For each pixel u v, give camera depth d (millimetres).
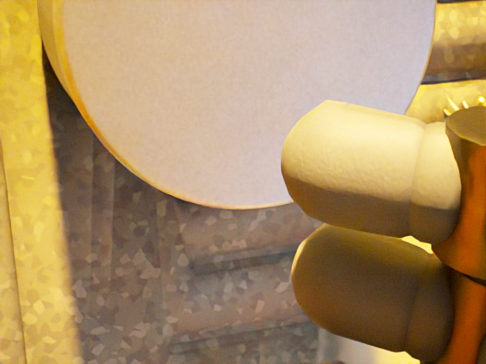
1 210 245
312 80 212
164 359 279
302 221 280
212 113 208
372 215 86
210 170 211
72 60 197
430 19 216
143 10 199
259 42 207
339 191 86
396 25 214
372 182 85
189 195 211
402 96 219
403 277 95
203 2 202
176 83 204
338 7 210
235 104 209
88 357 273
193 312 278
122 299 271
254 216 276
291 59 210
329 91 214
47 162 257
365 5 211
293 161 88
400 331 96
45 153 256
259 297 283
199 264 278
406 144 85
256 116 211
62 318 268
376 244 97
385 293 95
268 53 208
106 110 202
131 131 204
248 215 275
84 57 198
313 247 99
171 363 280
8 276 250
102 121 202
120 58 200
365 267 96
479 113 87
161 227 269
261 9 205
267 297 283
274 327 289
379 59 215
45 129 254
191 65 204
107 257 267
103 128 202
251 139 212
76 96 200
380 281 95
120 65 200
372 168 85
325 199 87
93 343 272
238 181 213
